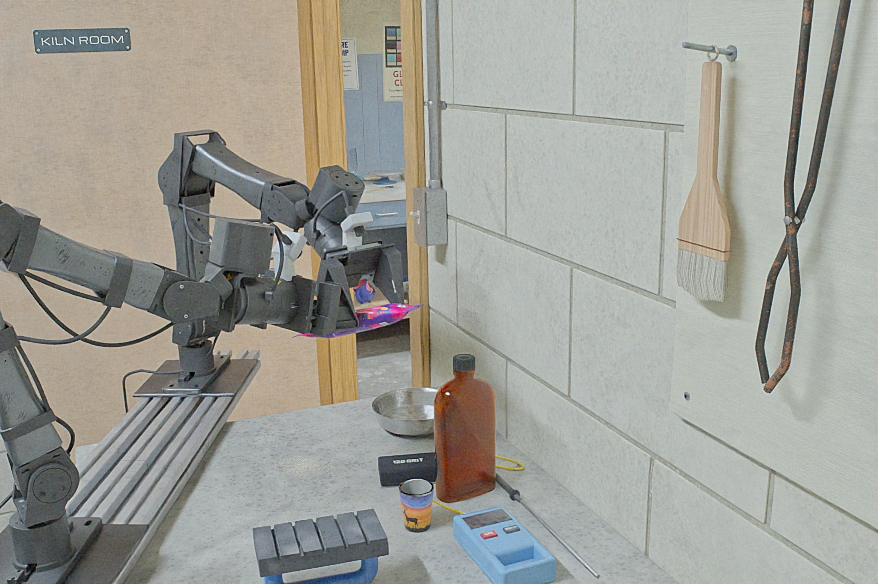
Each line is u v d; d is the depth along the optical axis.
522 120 1.266
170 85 2.307
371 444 1.434
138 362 2.443
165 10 2.258
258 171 1.429
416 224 1.595
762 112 0.796
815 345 0.769
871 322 0.708
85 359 2.383
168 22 2.268
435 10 1.497
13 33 2.129
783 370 0.761
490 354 1.471
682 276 0.893
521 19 1.232
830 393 0.759
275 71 2.407
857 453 0.737
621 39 1.014
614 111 1.046
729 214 0.855
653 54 0.962
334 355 2.712
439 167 1.583
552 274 1.238
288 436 1.471
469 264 1.508
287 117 2.450
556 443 1.287
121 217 2.335
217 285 1.039
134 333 2.420
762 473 0.876
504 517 1.126
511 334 1.386
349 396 2.777
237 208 2.454
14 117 2.174
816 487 0.787
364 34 4.635
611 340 1.114
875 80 0.675
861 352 0.721
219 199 2.428
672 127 0.951
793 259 0.737
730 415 0.889
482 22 1.349
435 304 1.684
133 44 2.247
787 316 0.750
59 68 2.190
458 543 1.131
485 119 1.381
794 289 0.738
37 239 0.909
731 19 0.818
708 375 0.915
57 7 2.155
